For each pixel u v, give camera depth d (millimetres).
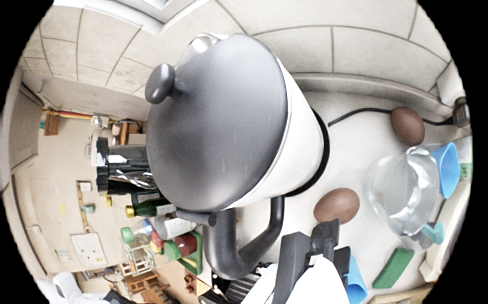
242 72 57
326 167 219
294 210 244
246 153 56
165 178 83
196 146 66
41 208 402
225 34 140
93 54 128
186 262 400
